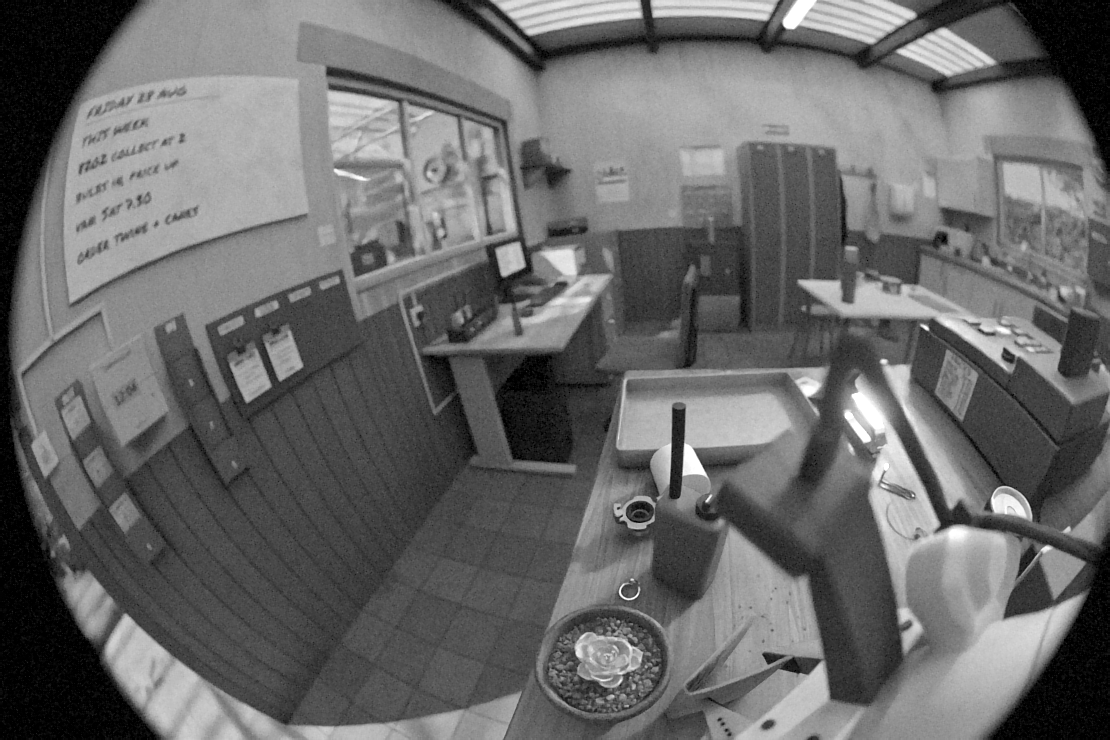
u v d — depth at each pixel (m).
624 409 0.565
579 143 3.150
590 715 0.129
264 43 0.488
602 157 3.166
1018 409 0.190
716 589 0.269
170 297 0.472
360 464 1.179
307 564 0.841
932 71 1.305
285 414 0.872
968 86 0.994
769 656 0.139
